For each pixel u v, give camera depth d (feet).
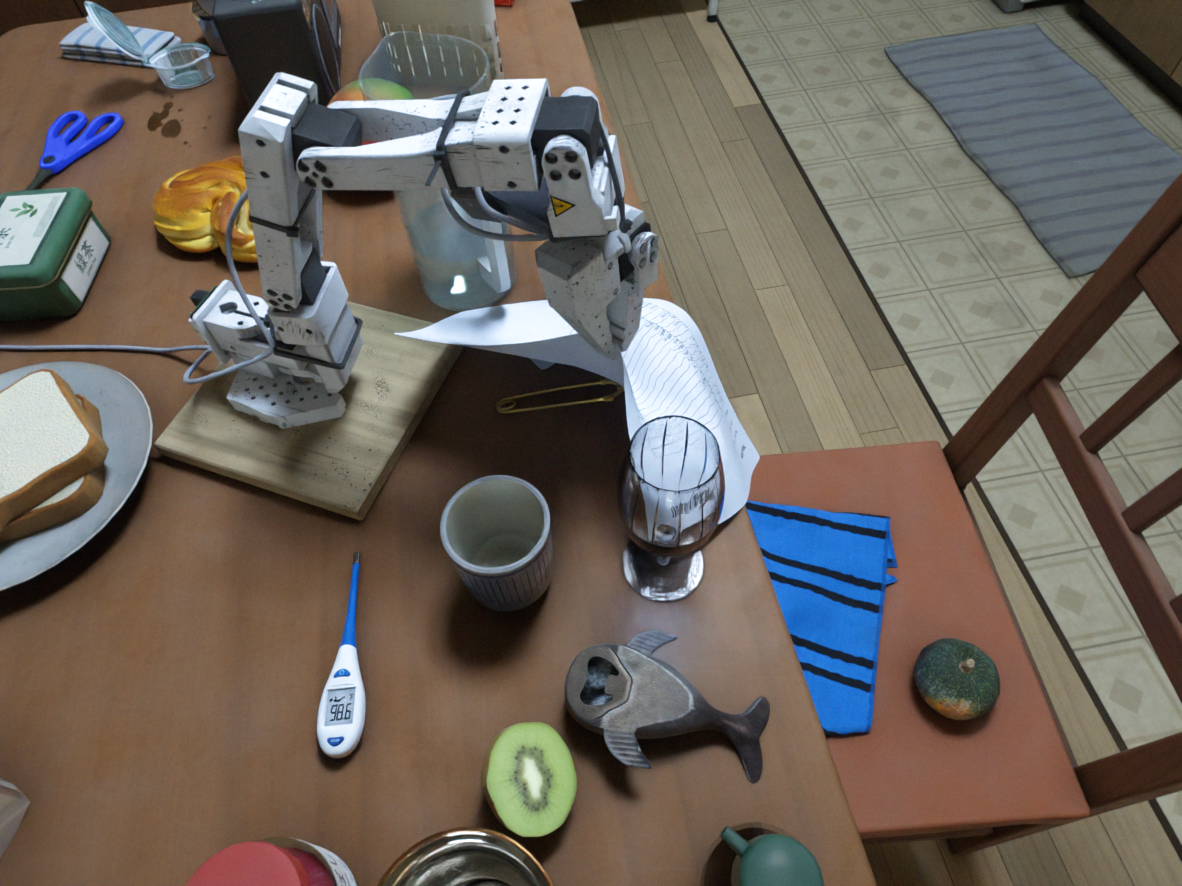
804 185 5.952
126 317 2.285
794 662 1.594
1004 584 4.038
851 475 2.849
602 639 1.644
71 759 1.565
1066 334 2.289
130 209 2.578
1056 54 6.698
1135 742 3.569
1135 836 3.355
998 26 7.069
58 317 2.291
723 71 6.907
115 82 3.044
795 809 1.437
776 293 5.319
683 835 1.424
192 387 2.114
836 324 5.127
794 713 1.535
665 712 1.456
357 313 2.165
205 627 1.711
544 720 1.555
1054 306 5.109
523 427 1.973
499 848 1.127
